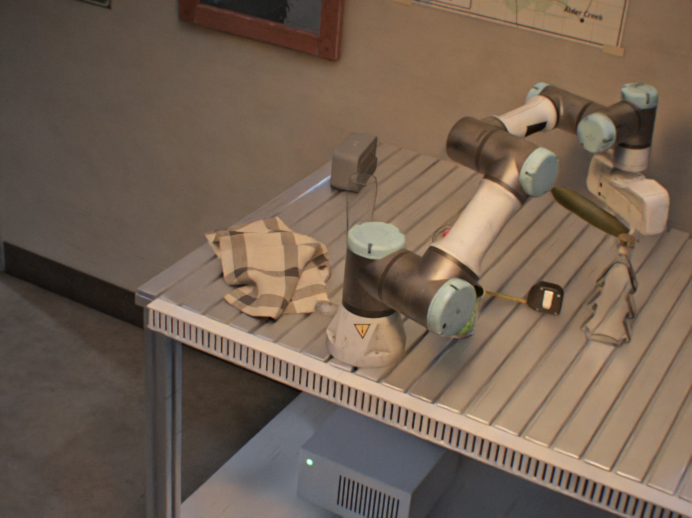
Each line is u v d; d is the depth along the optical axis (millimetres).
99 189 3187
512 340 1919
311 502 2377
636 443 1698
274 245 2099
